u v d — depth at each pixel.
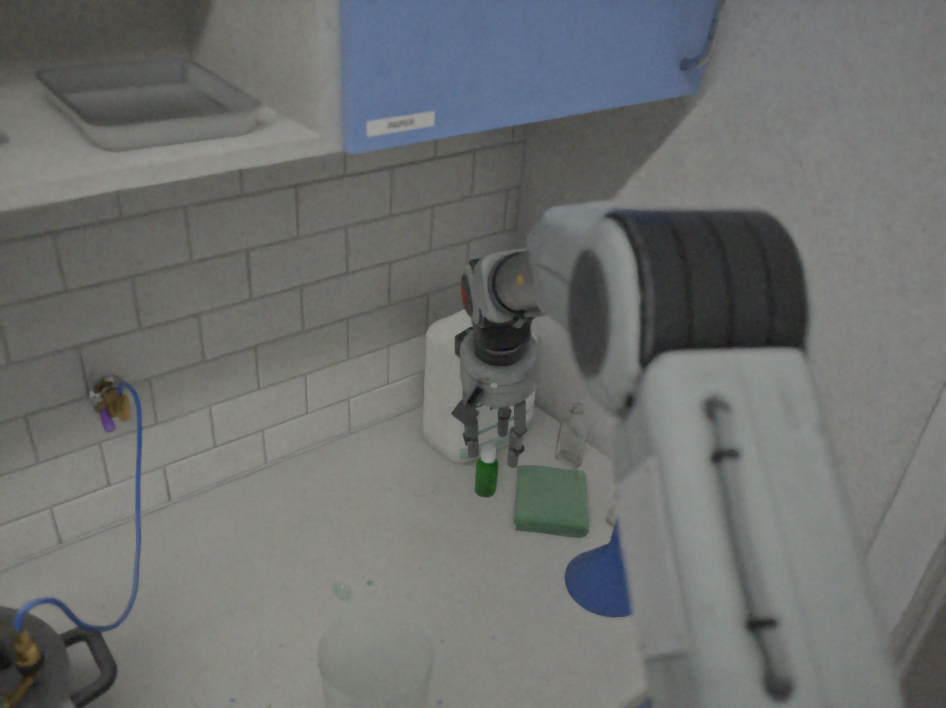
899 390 0.943
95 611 1.030
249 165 0.703
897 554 0.993
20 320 0.946
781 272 0.420
